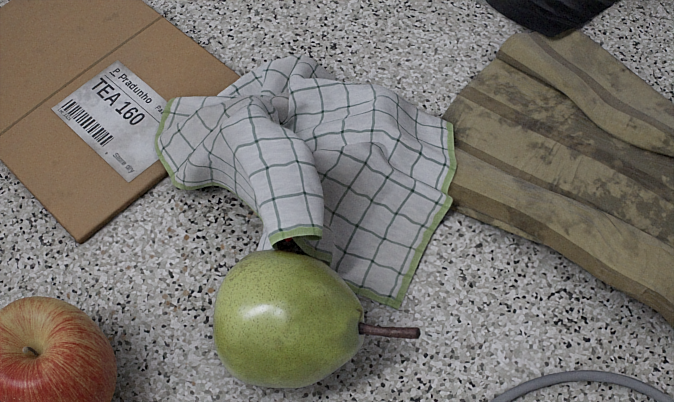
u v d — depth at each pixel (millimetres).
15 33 682
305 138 591
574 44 673
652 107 640
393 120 594
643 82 654
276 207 521
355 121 586
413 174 597
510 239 591
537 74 643
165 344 556
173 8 700
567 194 607
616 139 630
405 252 585
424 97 651
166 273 581
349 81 659
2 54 671
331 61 669
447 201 589
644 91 650
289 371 492
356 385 542
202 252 589
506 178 601
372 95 612
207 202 608
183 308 568
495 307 566
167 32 677
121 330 561
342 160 566
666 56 671
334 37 681
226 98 622
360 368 547
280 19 691
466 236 592
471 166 606
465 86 654
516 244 589
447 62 667
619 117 627
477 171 603
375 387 541
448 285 575
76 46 673
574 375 535
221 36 683
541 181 612
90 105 642
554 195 592
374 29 685
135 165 615
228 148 544
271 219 520
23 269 583
